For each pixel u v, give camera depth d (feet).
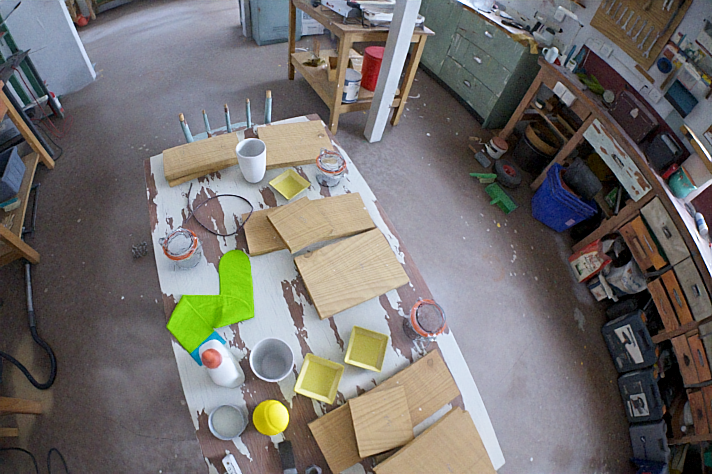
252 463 1.703
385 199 5.634
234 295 2.202
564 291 4.712
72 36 6.594
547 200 4.916
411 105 7.148
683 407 2.263
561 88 3.908
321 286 2.165
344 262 2.247
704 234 1.995
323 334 2.078
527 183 6.007
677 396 2.593
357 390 1.903
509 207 5.612
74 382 4.124
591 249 4.367
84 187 5.954
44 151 5.922
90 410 3.942
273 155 2.746
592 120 3.617
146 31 10.298
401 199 5.640
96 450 3.669
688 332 2.262
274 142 2.829
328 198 2.512
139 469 3.594
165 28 10.244
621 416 3.392
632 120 2.836
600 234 4.276
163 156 2.695
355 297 2.125
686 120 1.992
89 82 8.355
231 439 1.772
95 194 5.838
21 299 4.755
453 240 5.230
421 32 4.247
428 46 7.212
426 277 4.902
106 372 4.225
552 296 4.675
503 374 4.101
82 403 3.982
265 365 1.975
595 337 4.223
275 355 2.005
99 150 6.500
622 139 3.056
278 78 7.636
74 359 4.293
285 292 2.217
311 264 2.242
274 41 8.729
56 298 4.773
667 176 2.485
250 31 8.966
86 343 4.422
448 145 6.442
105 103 7.523
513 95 5.779
